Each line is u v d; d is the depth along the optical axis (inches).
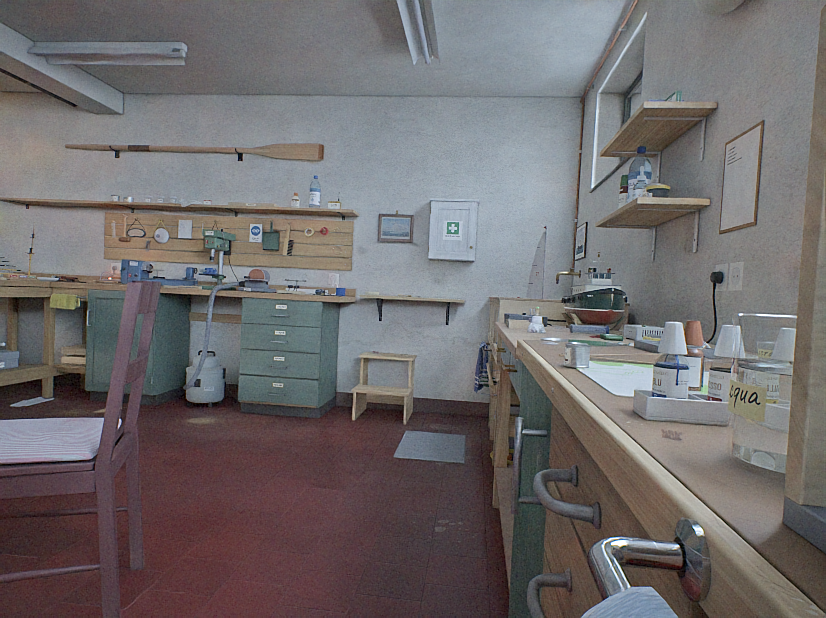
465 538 79.52
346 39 126.61
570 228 156.06
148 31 128.04
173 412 147.06
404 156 161.27
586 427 17.40
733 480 10.96
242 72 149.47
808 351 8.42
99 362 153.76
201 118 168.54
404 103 160.86
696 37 74.18
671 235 79.26
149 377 151.77
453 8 110.63
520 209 157.61
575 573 20.15
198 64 145.65
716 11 60.89
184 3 114.32
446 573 69.30
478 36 121.93
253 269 154.63
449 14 113.06
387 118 161.58
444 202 154.32
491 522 85.62
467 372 160.68
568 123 155.38
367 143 162.50
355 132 162.85
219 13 117.69
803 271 8.66
